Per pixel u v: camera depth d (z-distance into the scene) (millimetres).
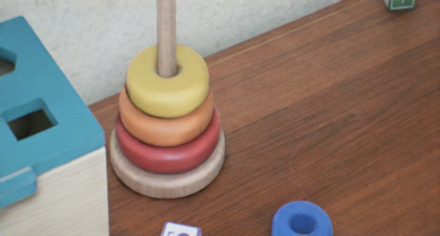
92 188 914
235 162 1120
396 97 1212
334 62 1260
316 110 1190
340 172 1113
